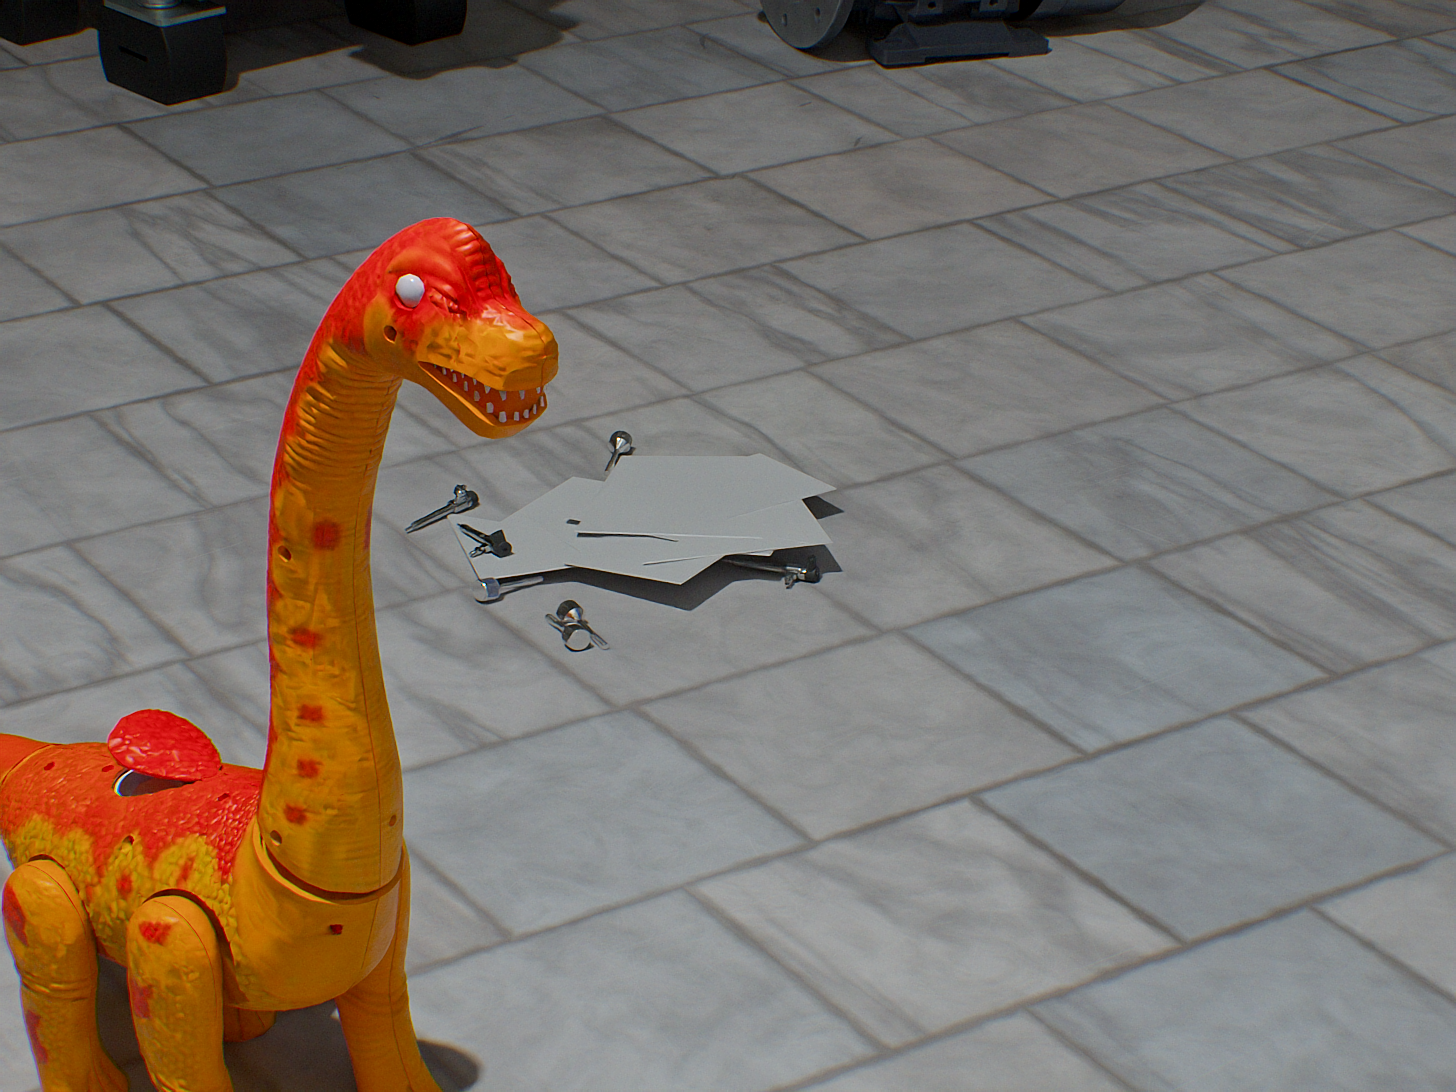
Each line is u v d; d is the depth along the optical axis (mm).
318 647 1159
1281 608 1715
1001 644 1676
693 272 2121
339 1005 1308
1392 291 2107
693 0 2638
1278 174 2297
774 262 2138
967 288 2102
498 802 1532
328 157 2303
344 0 2565
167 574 1733
